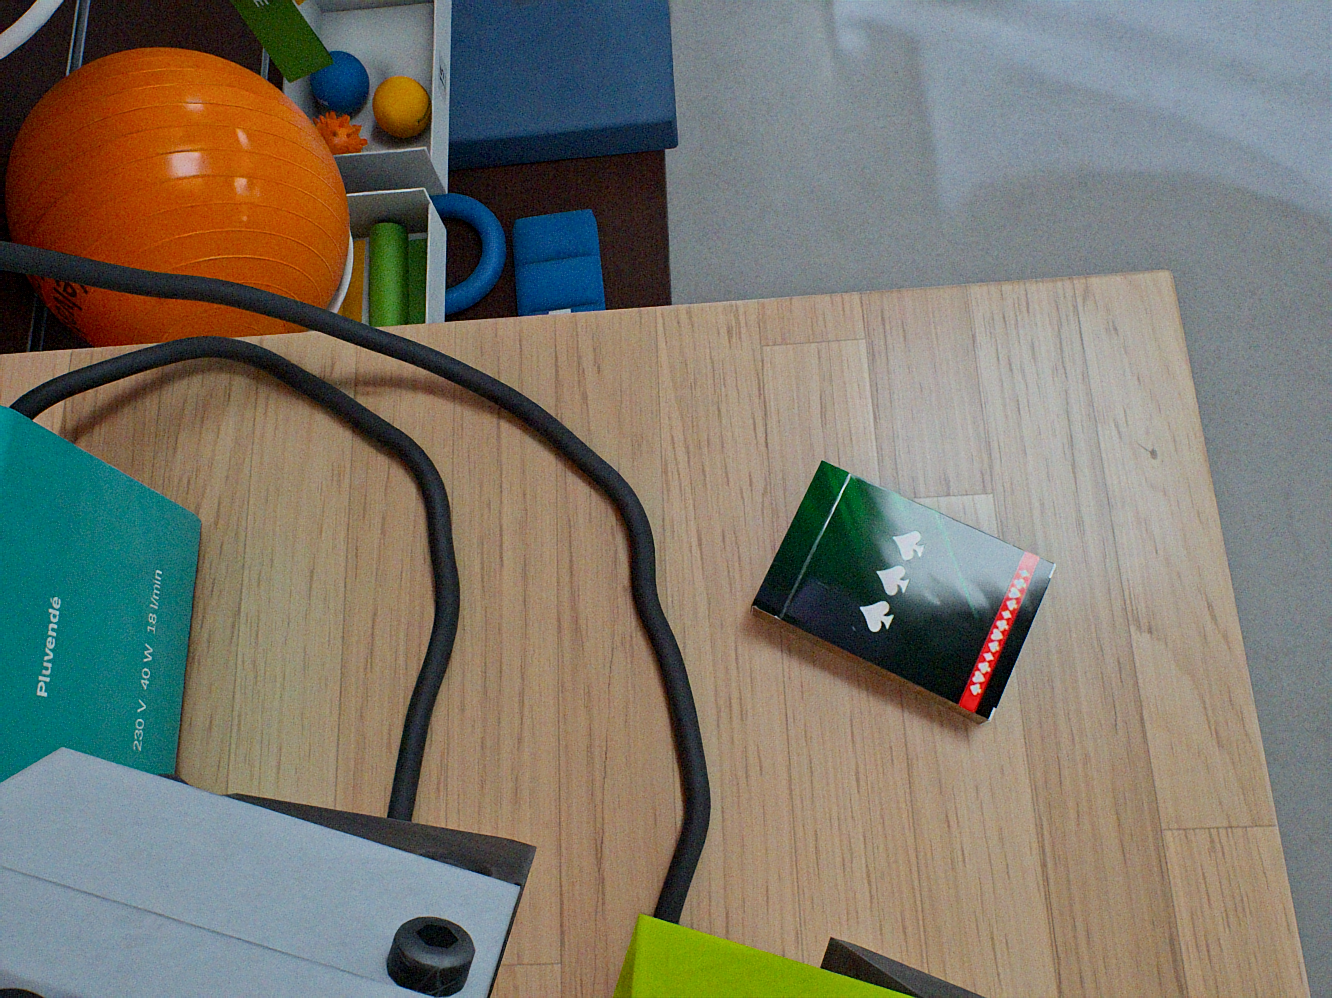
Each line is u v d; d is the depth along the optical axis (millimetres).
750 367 435
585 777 395
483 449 435
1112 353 423
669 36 1350
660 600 411
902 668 377
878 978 133
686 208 1489
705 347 439
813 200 1476
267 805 110
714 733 395
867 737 390
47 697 327
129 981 67
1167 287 429
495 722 403
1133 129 1464
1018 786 381
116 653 364
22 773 89
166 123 630
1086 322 428
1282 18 1493
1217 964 360
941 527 390
